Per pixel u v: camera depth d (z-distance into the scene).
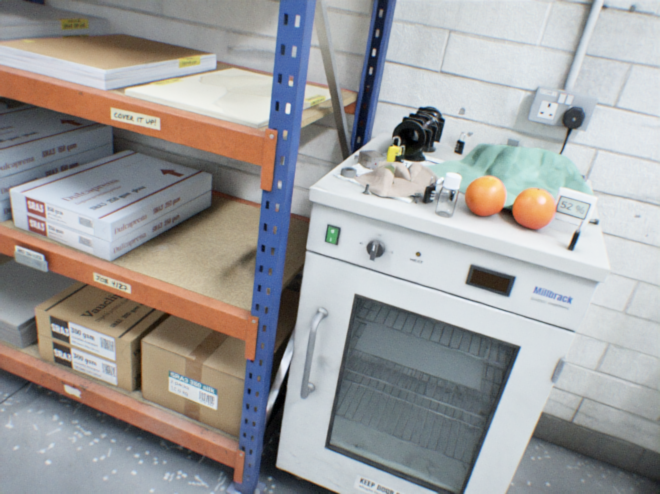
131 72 1.224
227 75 1.425
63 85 1.144
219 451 1.447
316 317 1.175
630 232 1.475
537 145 1.468
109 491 1.437
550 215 1.016
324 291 1.182
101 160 1.658
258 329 1.225
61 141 1.572
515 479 1.673
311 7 0.921
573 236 0.972
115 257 1.373
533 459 1.757
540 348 1.058
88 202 1.391
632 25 1.287
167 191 1.525
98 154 1.732
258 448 1.410
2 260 2.055
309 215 1.802
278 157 1.033
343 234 1.108
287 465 1.450
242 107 1.152
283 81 0.968
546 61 1.380
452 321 1.102
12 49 1.207
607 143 1.407
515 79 1.421
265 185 1.064
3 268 1.861
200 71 1.479
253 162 1.056
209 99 1.172
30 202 1.384
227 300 1.283
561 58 1.366
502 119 1.472
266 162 1.043
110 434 1.600
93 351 1.534
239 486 1.477
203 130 1.066
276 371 1.561
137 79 1.249
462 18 1.407
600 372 1.671
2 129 1.564
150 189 1.520
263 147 1.036
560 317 1.019
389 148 1.234
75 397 1.576
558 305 1.011
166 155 1.904
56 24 1.438
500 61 1.417
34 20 1.382
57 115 1.751
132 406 1.512
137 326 1.532
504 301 1.045
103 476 1.473
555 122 1.389
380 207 1.043
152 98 1.132
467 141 1.528
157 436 1.618
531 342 1.060
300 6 0.905
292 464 1.442
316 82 1.611
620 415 1.702
